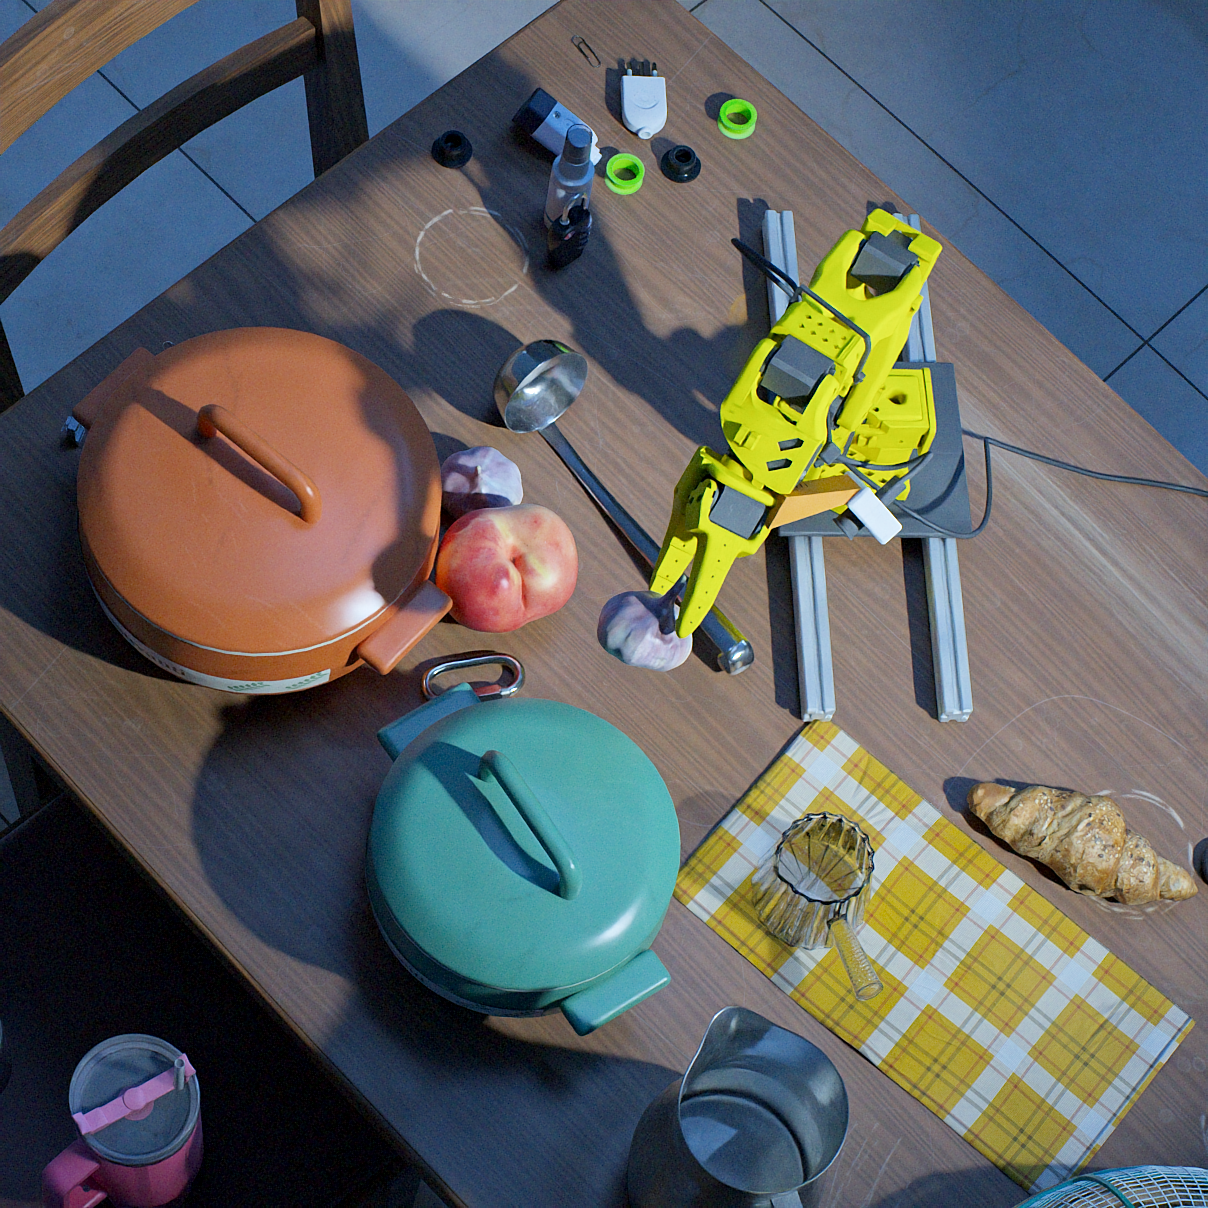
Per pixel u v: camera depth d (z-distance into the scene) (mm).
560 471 1996
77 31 2015
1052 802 1857
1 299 2131
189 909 1860
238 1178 2068
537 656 1938
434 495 1862
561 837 1725
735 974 1846
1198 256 2968
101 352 2031
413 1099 1809
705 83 2136
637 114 2103
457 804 1771
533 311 2050
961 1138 1801
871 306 1726
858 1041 1823
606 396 2022
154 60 3046
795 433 1671
